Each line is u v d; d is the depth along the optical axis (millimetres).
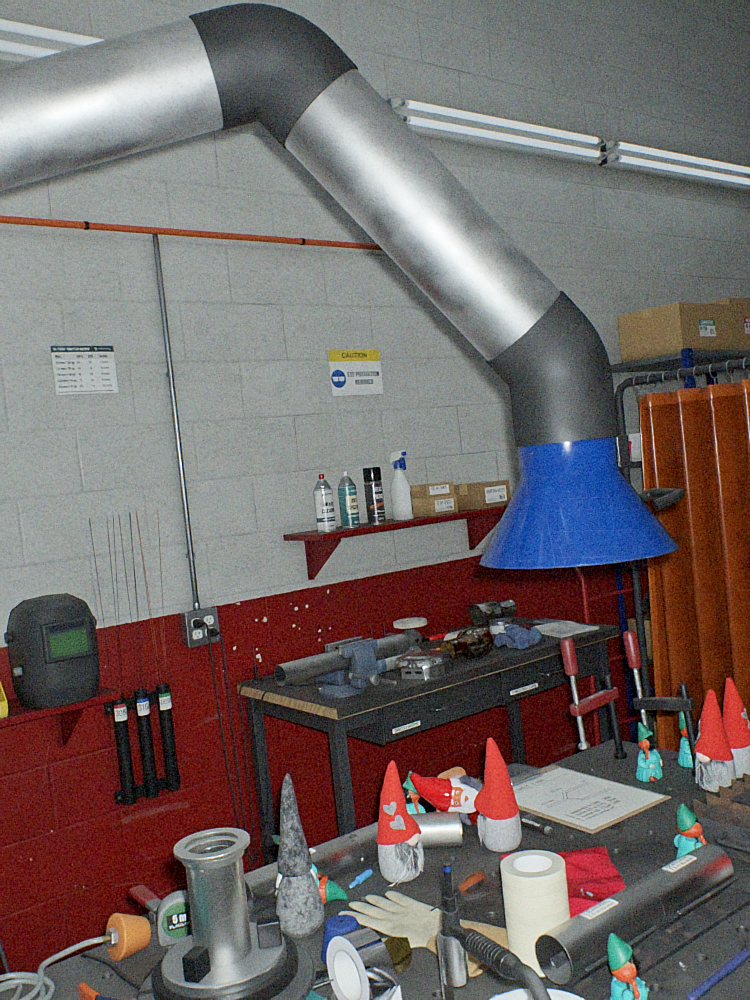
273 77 1310
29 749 2799
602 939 1220
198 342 3180
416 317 3767
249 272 3309
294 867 1440
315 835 3396
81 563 2913
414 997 1254
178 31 1290
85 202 2960
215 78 1294
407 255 1377
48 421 2866
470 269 1356
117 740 2930
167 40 1282
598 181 4482
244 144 3315
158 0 3134
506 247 1372
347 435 3542
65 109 1261
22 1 2862
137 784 2998
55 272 2895
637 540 1341
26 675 2584
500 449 4026
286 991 1030
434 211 1342
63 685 2593
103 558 2956
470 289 1365
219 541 3203
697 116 4995
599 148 4423
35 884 2796
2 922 2736
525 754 4055
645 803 1824
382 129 1330
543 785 1980
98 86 1264
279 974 1030
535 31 4250
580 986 1219
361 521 3568
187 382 3151
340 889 1555
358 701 2795
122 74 1268
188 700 3114
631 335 4289
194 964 1005
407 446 3716
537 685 3322
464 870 1623
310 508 3430
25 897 2778
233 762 3206
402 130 1347
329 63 1315
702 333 4198
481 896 1521
